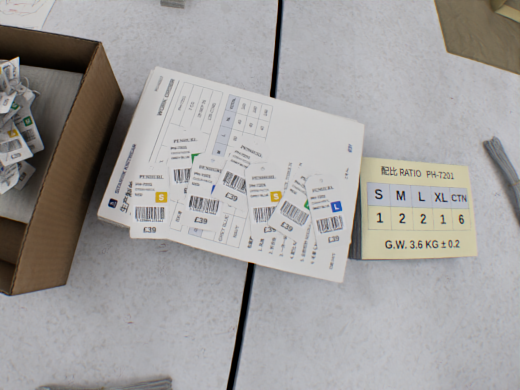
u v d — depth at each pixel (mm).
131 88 515
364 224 399
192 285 401
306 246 357
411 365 356
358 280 409
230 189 380
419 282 407
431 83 551
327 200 379
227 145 404
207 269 411
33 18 564
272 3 603
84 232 421
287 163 398
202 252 420
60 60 429
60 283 371
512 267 412
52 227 329
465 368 349
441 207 410
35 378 333
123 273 403
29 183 352
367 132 503
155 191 376
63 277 378
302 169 394
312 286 405
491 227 441
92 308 380
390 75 552
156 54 543
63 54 412
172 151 396
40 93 400
